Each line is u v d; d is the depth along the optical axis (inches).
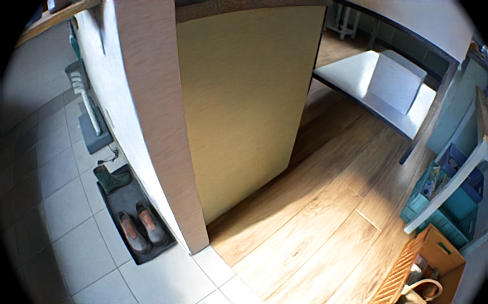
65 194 42.16
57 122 57.86
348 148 57.33
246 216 43.76
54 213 38.55
